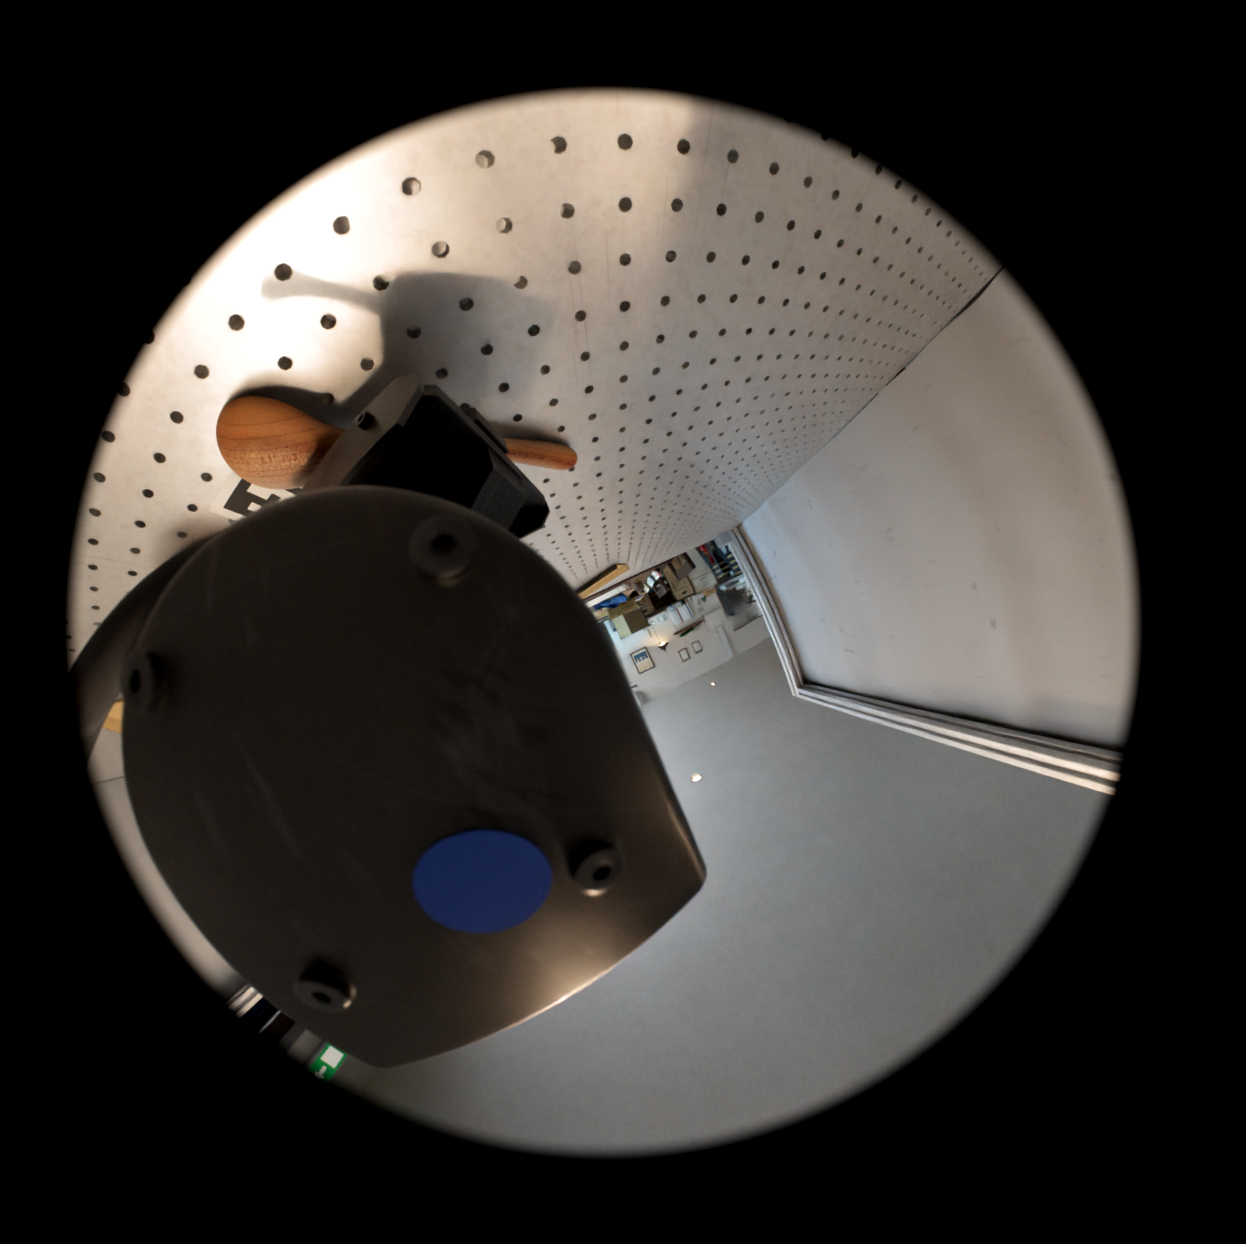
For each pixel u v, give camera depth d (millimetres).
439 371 81
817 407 201
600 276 57
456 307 52
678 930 732
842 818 851
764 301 74
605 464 213
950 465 135
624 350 104
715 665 4988
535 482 197
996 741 116
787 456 328
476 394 98
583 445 177
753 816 1260
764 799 1345
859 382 155
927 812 512
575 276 55
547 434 151
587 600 1438
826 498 379
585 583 617
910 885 326
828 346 108
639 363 116
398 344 54
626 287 65
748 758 1869
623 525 375
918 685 294
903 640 314
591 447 183
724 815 1404
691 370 130
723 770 1899
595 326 84
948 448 127
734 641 5005
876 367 126
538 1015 389
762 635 4990
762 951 466
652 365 119
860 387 164
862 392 174
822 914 479
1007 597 109
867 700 430
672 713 3786
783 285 61
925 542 223
